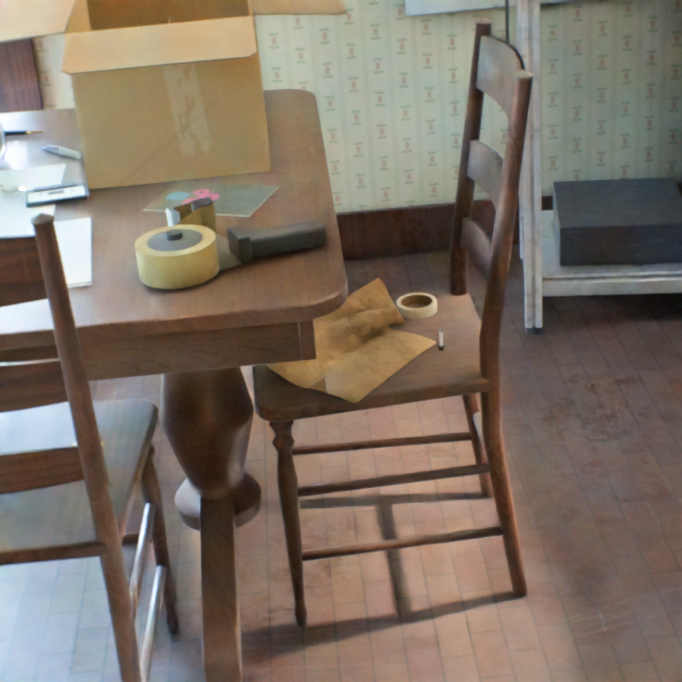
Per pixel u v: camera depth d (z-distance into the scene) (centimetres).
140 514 270.2
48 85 350.0
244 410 233.2
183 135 216.7
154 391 316.0
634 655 222.3
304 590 232.7
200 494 239.5
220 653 219.9
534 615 233.3
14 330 173.7
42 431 212.3
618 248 322.9
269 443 291.1
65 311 164.4
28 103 350.0
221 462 234.7
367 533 258.7
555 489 267.4
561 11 350.3
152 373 182.3
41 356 180.0
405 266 369.6
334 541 257.1
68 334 166.1
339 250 189.4
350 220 370.7
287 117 246.3
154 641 212.4
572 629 229.3
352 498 269.8
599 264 325.6
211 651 220.2
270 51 349.9
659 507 259.3
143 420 213.1
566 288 321.2
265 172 220.6
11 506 193.7
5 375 168.1
